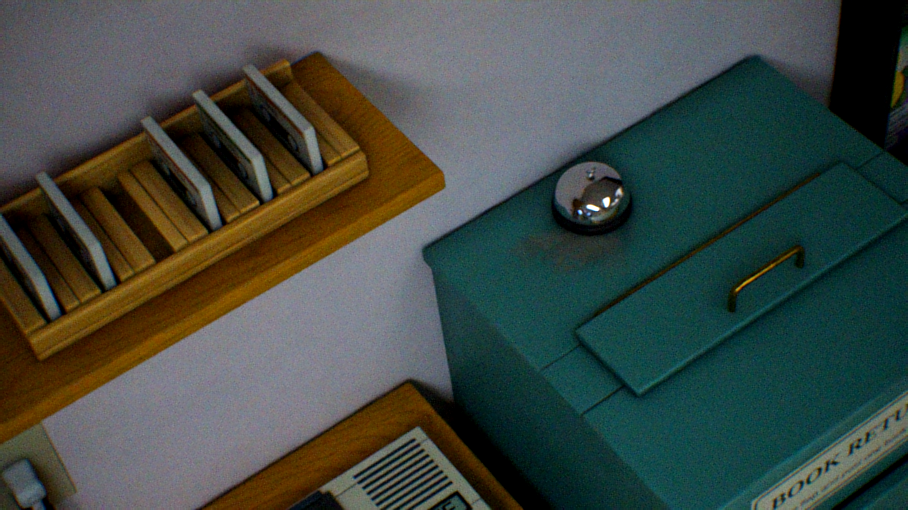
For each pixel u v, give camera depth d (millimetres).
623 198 1604
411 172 1265
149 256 1190
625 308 1534
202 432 1605
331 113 1321
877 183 1626
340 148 1248
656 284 1550
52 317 1163
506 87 1563
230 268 1215
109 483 1566
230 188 1230
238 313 1527
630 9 1606
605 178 1600
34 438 1455
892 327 1501
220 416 1607
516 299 1569
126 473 1572
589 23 1580
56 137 1264
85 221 1222
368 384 1729
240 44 1321
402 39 1434
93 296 1173
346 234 1236
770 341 1504
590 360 1510
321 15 1357
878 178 1630
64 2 1190
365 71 1431
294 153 1257
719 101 1729
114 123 1291
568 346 1523
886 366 1471
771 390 1466
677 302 1532
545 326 1542
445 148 1564
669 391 1476
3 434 1141
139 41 1256
